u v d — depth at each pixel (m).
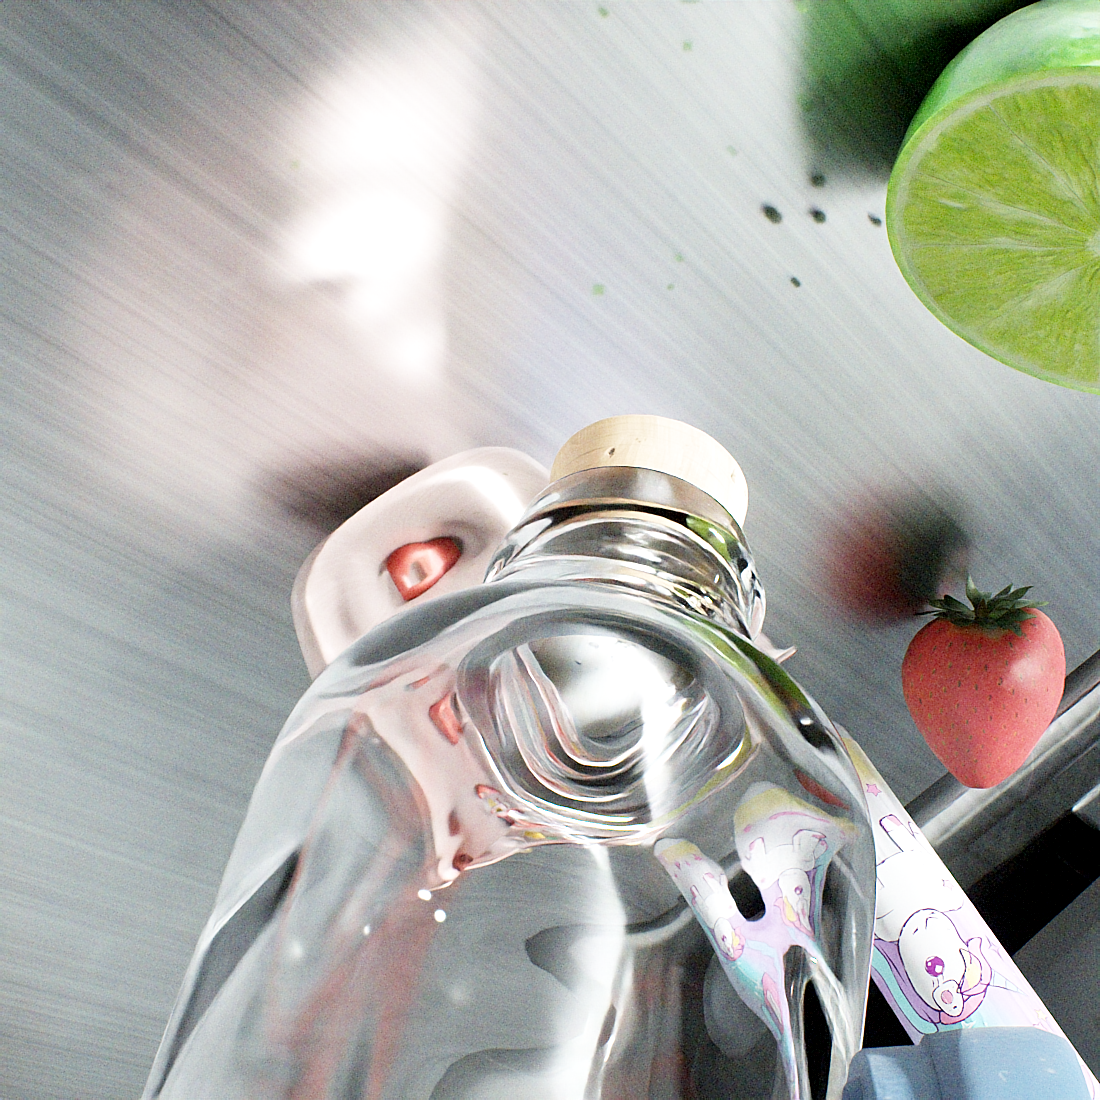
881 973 0.290
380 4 0.190
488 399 0.237
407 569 0.217
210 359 0.213
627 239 0.229
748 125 0.224
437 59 0.198
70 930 0.276
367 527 0.220
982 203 0.225
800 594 0.300
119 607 0.234
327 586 0.221
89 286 0.198
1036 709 0.308
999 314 0.239
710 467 0.161
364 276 0.214
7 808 0.251
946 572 0.315
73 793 0.255
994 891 0.433
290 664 0.256
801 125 0.228
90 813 0.259
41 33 0.174
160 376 0.211
